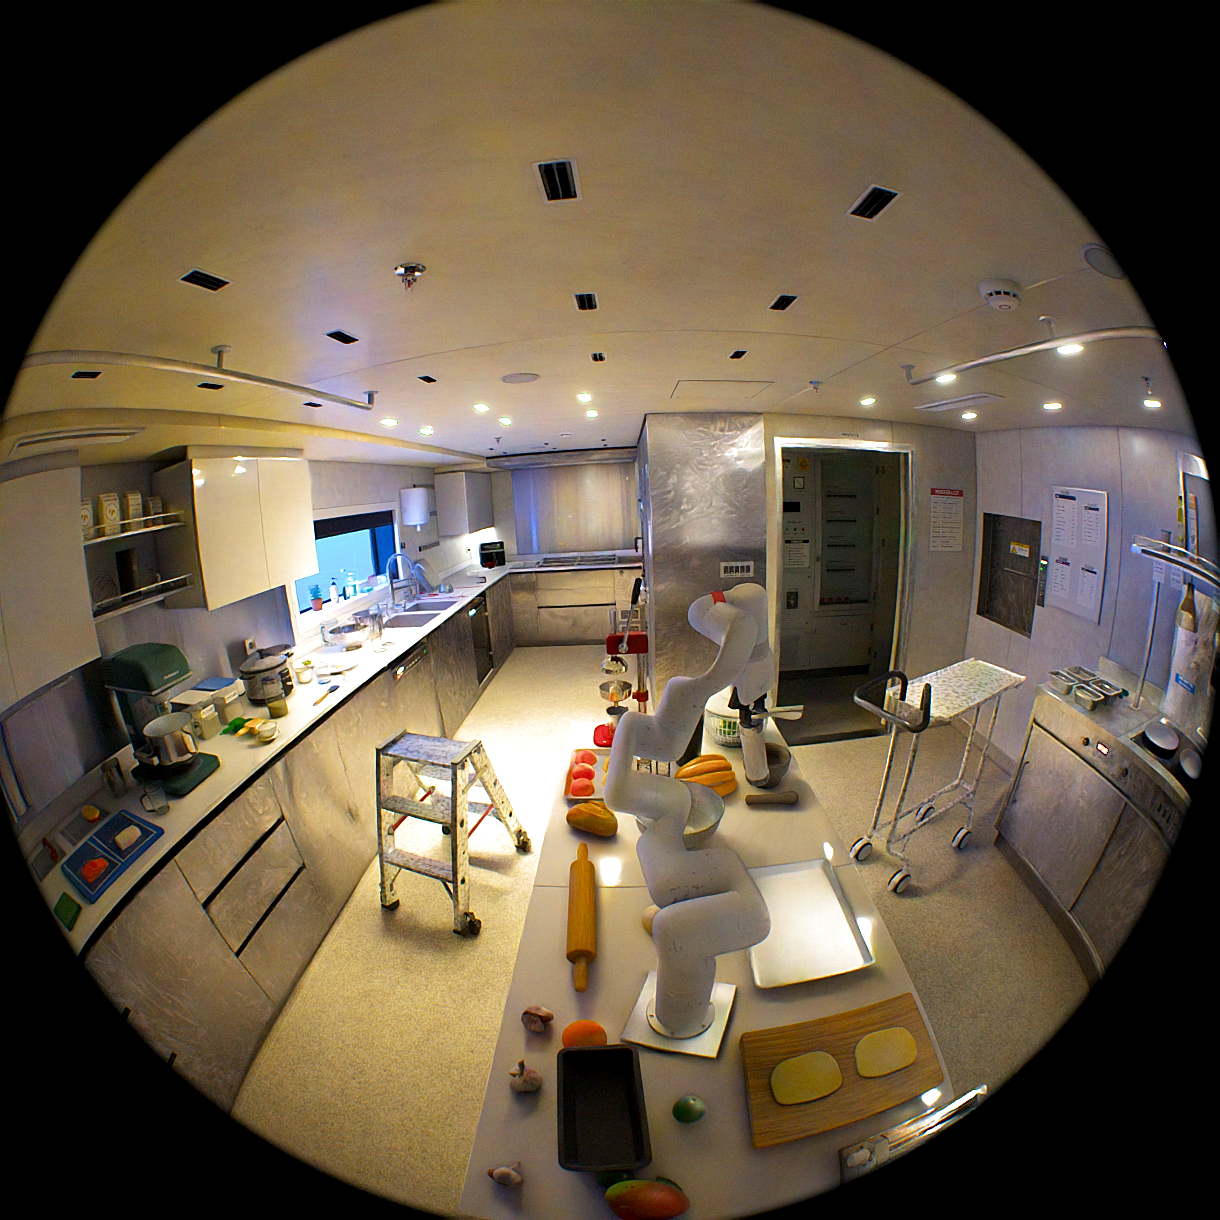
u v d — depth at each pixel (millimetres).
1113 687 1234
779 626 2951
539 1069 562
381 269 671
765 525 2814
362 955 1548
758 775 1069
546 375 1666
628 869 1096
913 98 173
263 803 1422
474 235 616
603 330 1187
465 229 592
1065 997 587
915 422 2529
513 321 1064
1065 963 793
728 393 2088
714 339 1272
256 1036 901
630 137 386
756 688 959
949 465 2622
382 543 4138
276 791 1512
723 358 1483
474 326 1066
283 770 1578
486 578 5029
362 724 2242
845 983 662
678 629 2996
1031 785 1528
